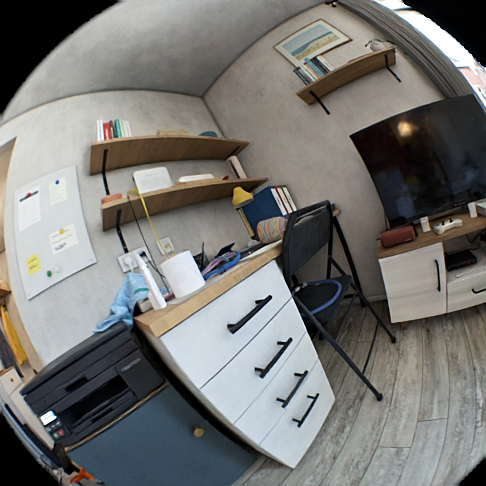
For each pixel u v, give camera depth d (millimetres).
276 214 1151
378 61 402
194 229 1018
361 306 1217
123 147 599
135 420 254
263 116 1105
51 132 341
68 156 479
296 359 480
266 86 957
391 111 615
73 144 490
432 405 304
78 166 537
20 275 282
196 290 371
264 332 421
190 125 1139
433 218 735
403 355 623
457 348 412
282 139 1120
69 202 505
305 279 1503
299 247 567
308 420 455
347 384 673
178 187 741
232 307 376
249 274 415
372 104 661
